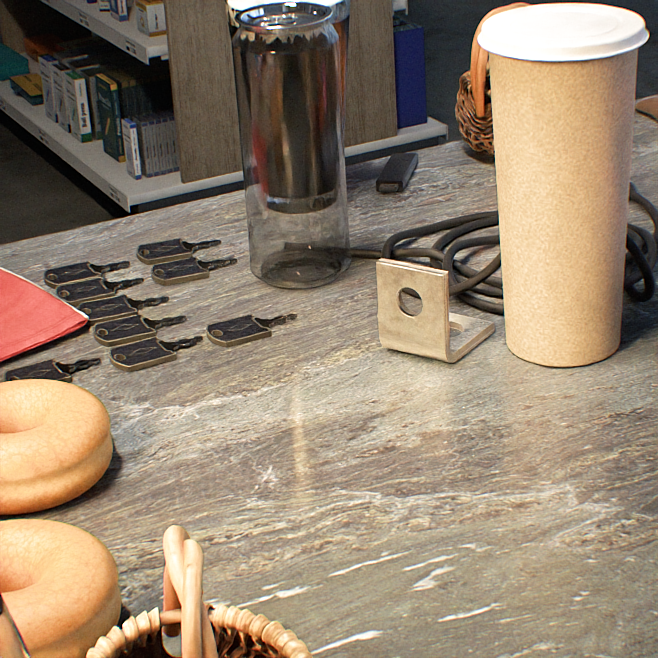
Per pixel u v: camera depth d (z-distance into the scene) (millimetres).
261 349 1011
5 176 4219
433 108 4526
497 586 771
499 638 735
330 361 991
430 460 879
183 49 3630
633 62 906
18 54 4618
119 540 825
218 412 940
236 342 1016
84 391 886
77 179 4169
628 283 1044
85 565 731
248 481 869
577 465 866
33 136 4432
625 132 918
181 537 613
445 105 4544
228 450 900
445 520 825
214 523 834
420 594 768
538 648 727
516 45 887
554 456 875
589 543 799
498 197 953
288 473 875
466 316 1021
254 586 782
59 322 1039
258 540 818
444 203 1214
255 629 643
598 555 789
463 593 767
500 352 989
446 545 804
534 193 922
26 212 3979
